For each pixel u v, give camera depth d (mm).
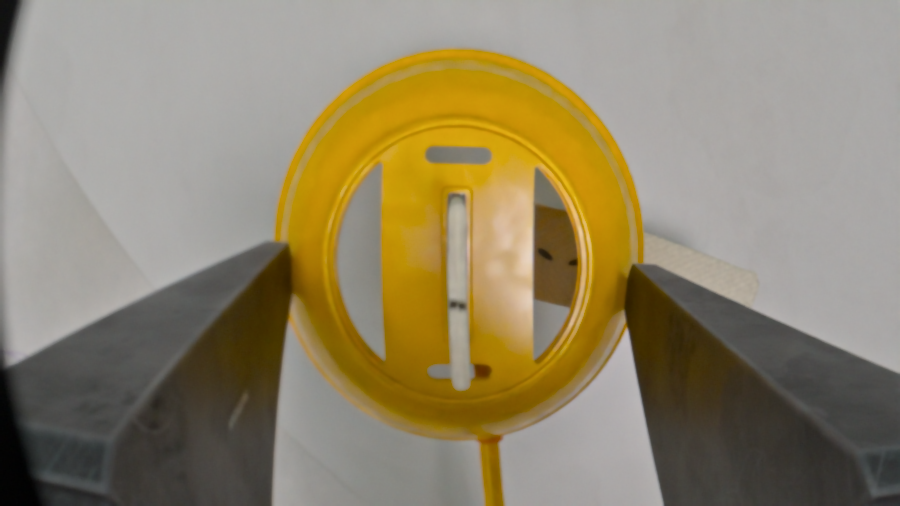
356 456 206
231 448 72
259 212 189
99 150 156
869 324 291
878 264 292
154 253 169
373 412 133
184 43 171
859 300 289
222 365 72
